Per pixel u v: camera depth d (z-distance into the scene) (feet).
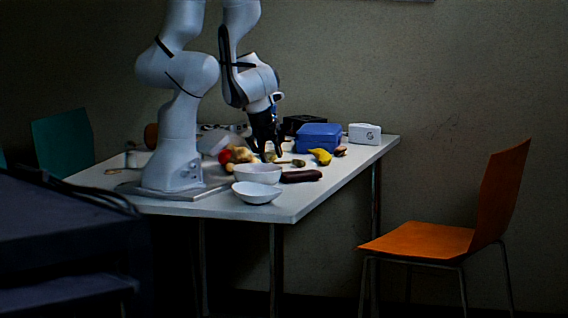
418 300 16.734
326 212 16.748
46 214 7.375
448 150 16.375
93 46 16.913
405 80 16.326
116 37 16.843
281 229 12.409
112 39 16.856
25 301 6.763
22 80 17.153
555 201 16.262
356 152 15.196
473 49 16.135
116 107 16.989
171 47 12.826
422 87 16.306
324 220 16.768
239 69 13.943
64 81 17.055
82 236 7.045
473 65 16.165
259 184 12.810
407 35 16.236
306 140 14.964
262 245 16.954
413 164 16.473
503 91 16.155
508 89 16.142
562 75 16.012
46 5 16.935
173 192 12.581
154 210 12.373
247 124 16.736
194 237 17.090
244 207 12.405
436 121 16.343
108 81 16.953
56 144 15.613
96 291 7.000
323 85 16.500
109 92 16.974
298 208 12.437
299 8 16.398
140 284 7.339
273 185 13.373
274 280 12.462
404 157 16.477
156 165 12.690
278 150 14.381
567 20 15.901
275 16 16.462
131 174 13.667
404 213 16.587
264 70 13.764
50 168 15.440
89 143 16.305
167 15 12.826
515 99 16.147
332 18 16.351
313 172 13.629
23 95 17.183
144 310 7.379
